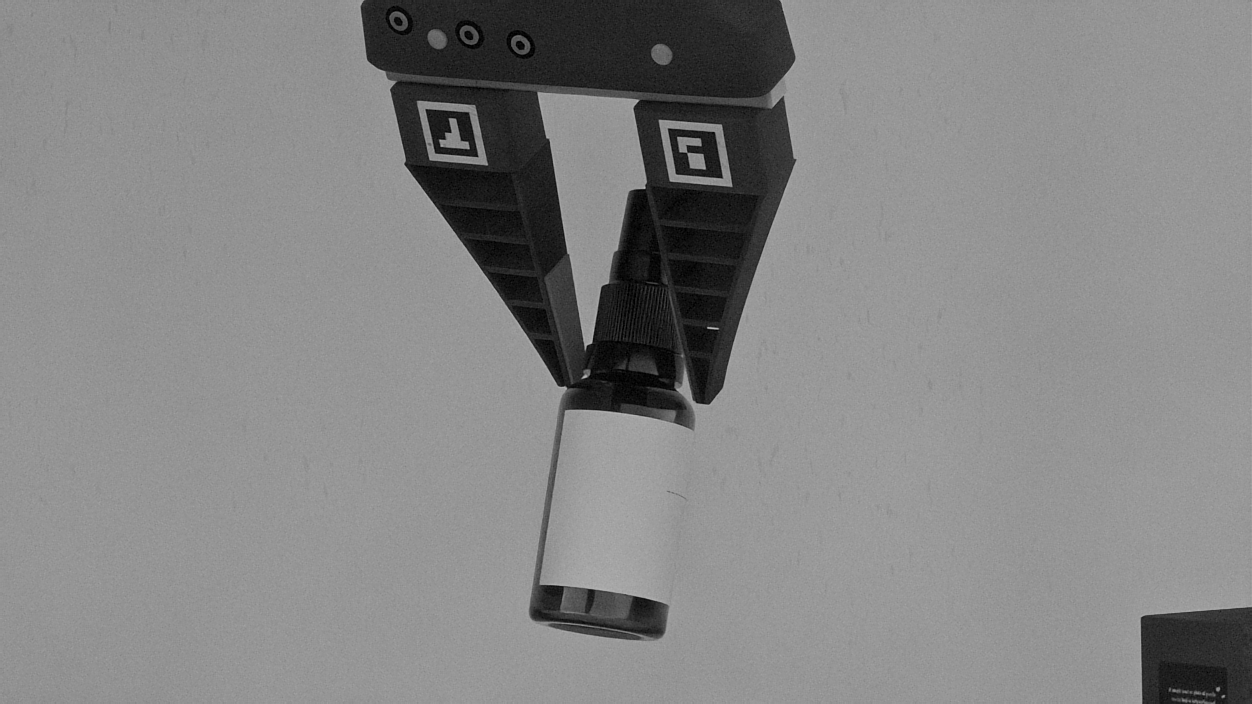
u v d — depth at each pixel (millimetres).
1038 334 1245
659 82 865
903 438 1259
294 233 1296
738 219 886
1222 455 1234
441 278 1288
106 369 1317
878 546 1258
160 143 1309
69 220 1320
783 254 1259
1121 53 1233
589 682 1283
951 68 1257
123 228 1314
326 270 1294
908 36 1258
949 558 1259
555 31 872
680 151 876
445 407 1288
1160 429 1233
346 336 1293
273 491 1298
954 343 1258
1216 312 1234
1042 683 1246
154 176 1310
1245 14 1234
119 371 1315
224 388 1302
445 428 1288
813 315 1258
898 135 1258
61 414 1322
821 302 1258
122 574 1316
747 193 874
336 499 1294
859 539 1258
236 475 1301
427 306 1289
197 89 1304
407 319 1290
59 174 1321
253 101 1299
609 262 1278
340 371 1294
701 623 1264
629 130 1273
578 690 1284
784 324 1259
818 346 1258
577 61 874
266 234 1298
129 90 1313
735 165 871
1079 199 1237
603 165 1278
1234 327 1234
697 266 912
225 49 1301
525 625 1287
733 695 1261
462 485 1288
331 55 1294
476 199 920
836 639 1258
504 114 898
